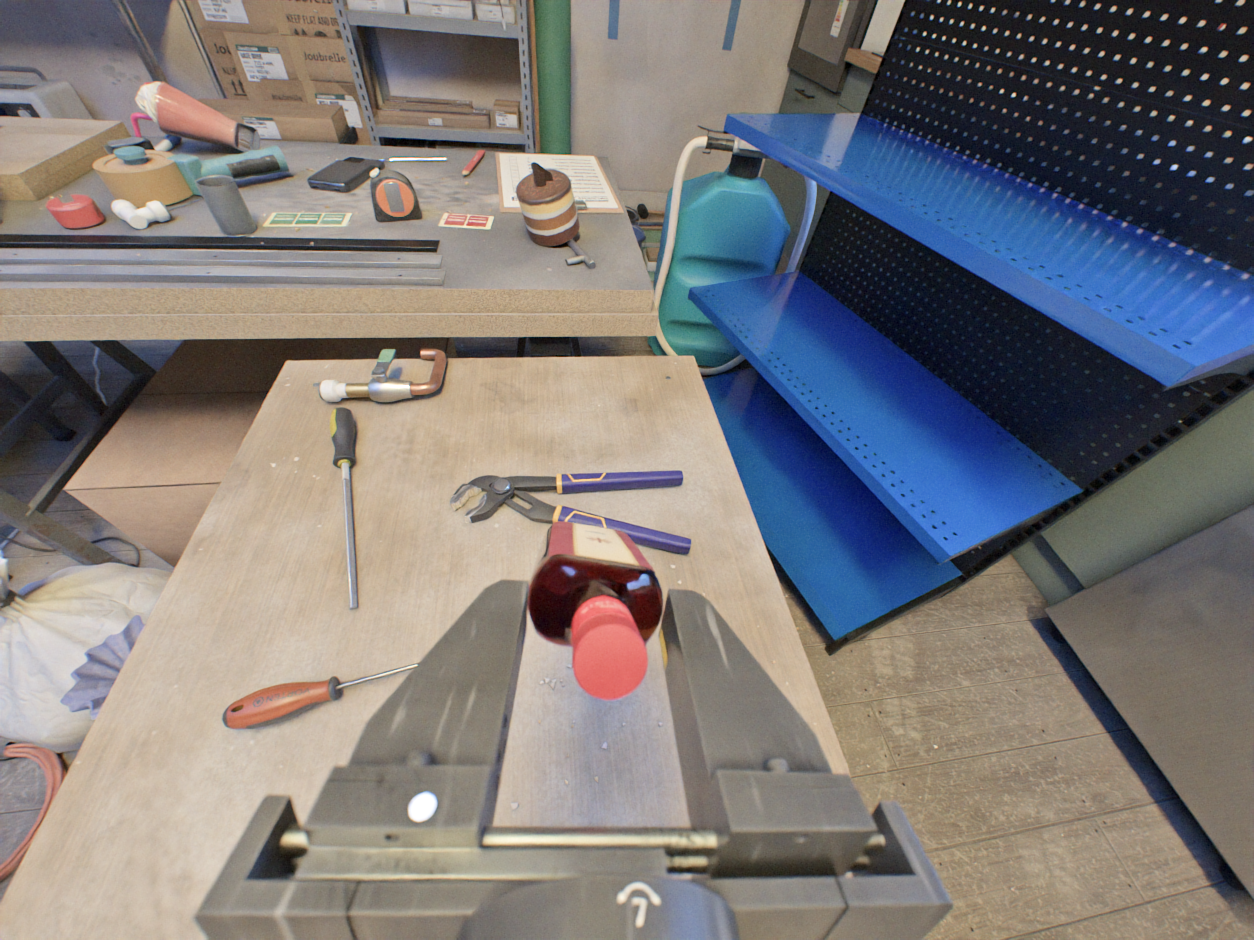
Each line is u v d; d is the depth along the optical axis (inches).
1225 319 21.09
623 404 24.28
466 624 5.80
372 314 25.07
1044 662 46.38
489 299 25.48
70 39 77.21
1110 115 28.60
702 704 5.16
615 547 8.39
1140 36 26.60
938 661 45.55
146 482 34.44
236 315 24.06
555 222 27.28
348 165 33.19
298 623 15.64
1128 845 36.82
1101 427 33.13
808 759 4.73
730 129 38.15
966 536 31.21
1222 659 32.84
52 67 79.47
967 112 35.52
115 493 34.51
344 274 24.62
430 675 5.08
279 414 21.75
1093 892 34.69
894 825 4.21
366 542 17.84
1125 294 21.84
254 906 3.20
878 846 4.27
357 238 27.46
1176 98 26.02
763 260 60.12
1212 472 36.10
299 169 33.57
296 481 19.38
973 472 35.31
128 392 46.29
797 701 15.40
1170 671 35.79
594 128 97.76
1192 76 25.28
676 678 5.98
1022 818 37.50
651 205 110.82
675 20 86.08
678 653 5.99
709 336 70.37
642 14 84.85
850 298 49.74
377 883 3.40
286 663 14.80
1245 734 31.79
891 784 38.34
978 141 35.38
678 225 58.64
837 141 35.47
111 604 33.11
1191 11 24.70
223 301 23.52
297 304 24.19
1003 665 45.83
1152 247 26.50
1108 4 27.39
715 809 4.20
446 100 87.37
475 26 72.06
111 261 23.38
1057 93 30.56
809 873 4.24
